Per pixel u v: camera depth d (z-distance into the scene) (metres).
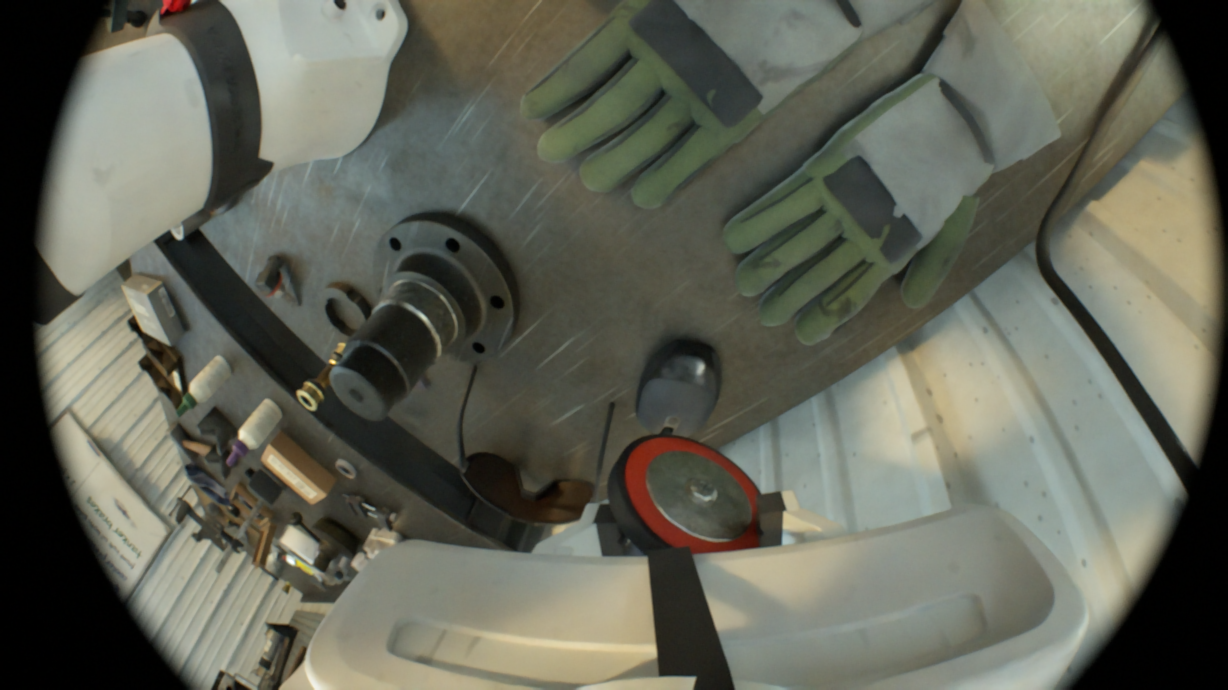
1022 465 0.202
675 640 0.072
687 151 0.245
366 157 0.303
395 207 0.322
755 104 0.224
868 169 0.229
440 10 0.239
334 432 0.462
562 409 0.405
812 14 0.193
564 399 0.398
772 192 0.257
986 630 0.057
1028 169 0.222
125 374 1.682
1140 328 0.166
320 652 0.069
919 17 0.195
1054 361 0.222
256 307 0.523
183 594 1.307
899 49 0.209
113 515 1.184
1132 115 0.171
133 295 0.386
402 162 0.301
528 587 0.105
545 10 0.234
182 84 0.125
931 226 0.237
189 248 0.434
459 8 0.238
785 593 0.092
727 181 0.274
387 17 0.234
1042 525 0.163
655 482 0.163
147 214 0.126
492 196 0.305
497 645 0.084
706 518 0.155
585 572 0.111
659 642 0.072
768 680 0.067
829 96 0.234
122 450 1.450
